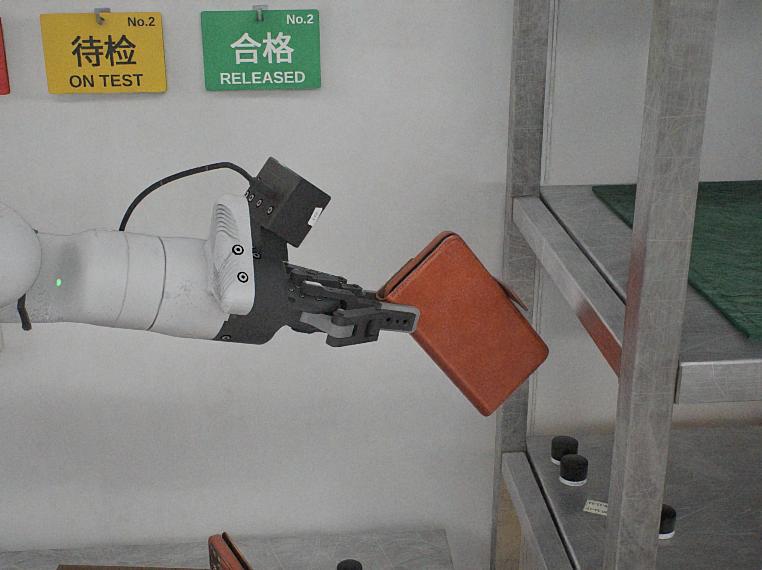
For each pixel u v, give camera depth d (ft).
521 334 2.971
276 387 4.005
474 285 2.844
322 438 4.104
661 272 2.152
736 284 2.632
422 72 3.601
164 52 3.509
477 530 4.322
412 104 3.640
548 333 4.013
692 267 2.751
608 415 4.168
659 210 2.101
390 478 4.196
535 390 4.095
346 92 3.606
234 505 4.187
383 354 3.989
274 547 4.087
